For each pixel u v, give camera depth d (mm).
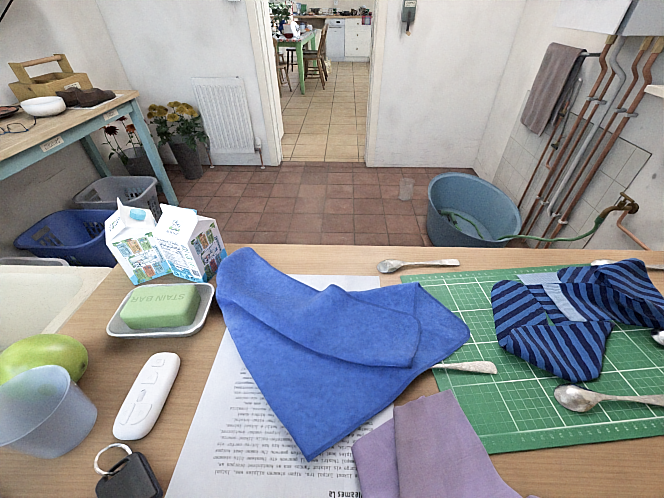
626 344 366
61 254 1541
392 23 2092
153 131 2643
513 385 327
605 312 395
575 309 401
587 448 283
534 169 1865
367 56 7199
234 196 2386
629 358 352
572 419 301
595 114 1425
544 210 1765
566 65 1512
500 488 256
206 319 396
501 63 2235
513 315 396
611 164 1326
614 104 1325
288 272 464
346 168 2776
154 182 2001
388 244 1926
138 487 250
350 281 449
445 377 334
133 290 410
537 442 285
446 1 2007
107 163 2179
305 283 446
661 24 978
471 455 274
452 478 257
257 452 280
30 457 278
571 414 304
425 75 2300
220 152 2665
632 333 378
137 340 372
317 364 344
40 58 1530
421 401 313
